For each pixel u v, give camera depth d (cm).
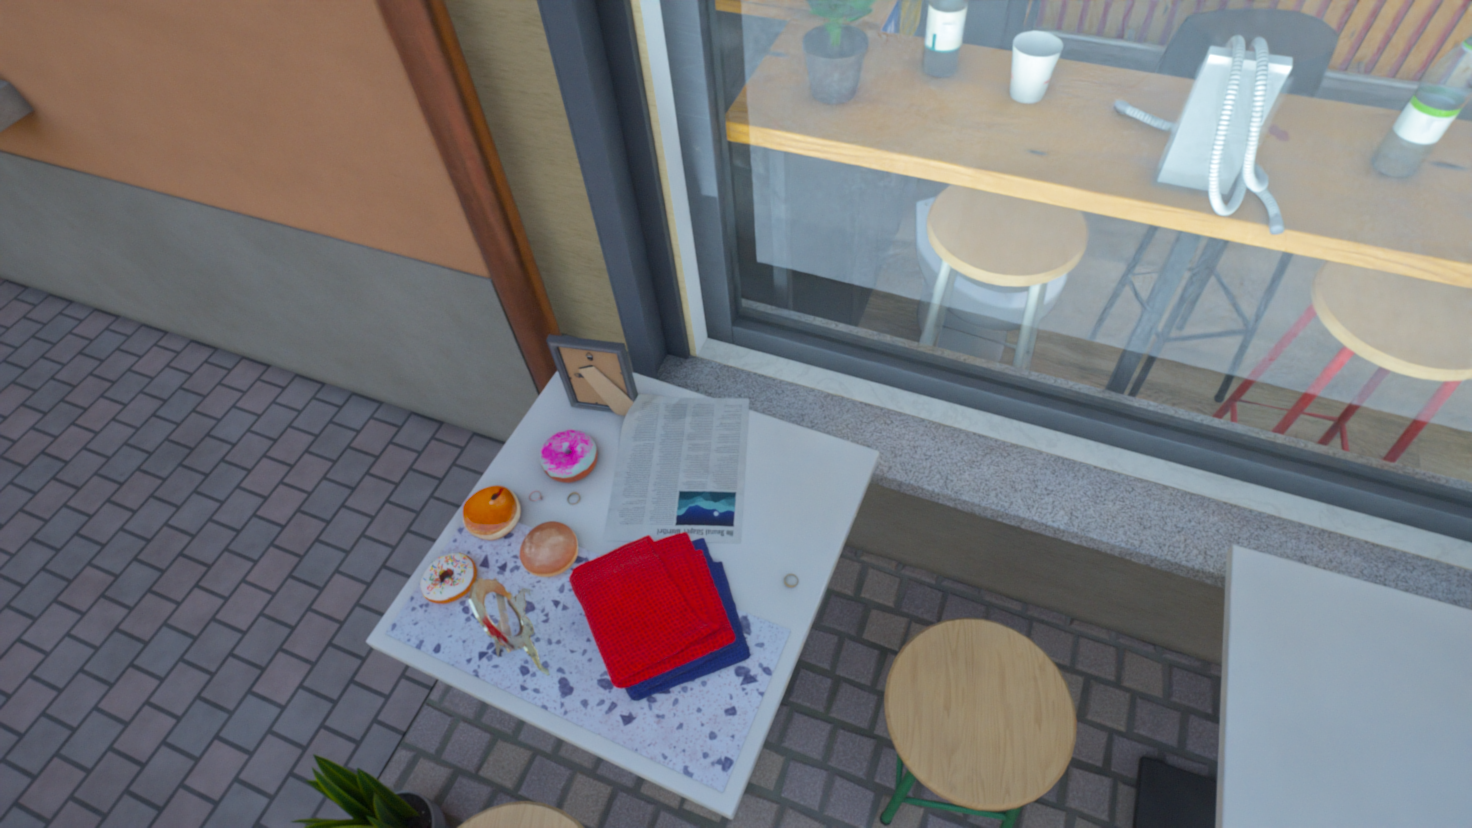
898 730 138.2
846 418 158.5
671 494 134.3
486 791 178.5
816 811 172.9
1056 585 185.2
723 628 116.9
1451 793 102.1
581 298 169.6
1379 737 106.4
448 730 187.1
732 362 168.4
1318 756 105.4
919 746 136.5
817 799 173.9
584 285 165.7
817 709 185.3
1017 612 196.1
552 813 133.6
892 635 194.2
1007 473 149.2
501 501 130.7
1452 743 105.5
